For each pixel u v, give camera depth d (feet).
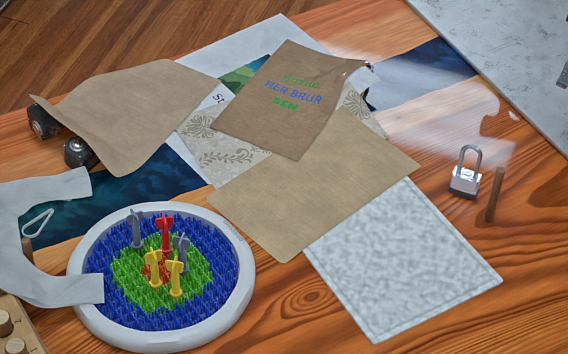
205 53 5.876
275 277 4.835
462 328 4.682
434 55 5.949
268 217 5.061
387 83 5.773
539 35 6.053
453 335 4.654
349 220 5.069
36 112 5.289
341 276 4.836
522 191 5.262
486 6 6.218
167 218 4.672
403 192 5.207
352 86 5.594
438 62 5.909
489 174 5.333
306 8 10.296
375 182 5.240
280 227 5.019
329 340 4.611
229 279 4.786
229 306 4.622
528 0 6.274
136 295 4.684
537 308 4.773
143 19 10.083
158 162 5.300
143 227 4.966
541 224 5.118
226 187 5.187
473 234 5.057
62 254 4.878
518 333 4.675
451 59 5.931
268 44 5.949
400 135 5.500
